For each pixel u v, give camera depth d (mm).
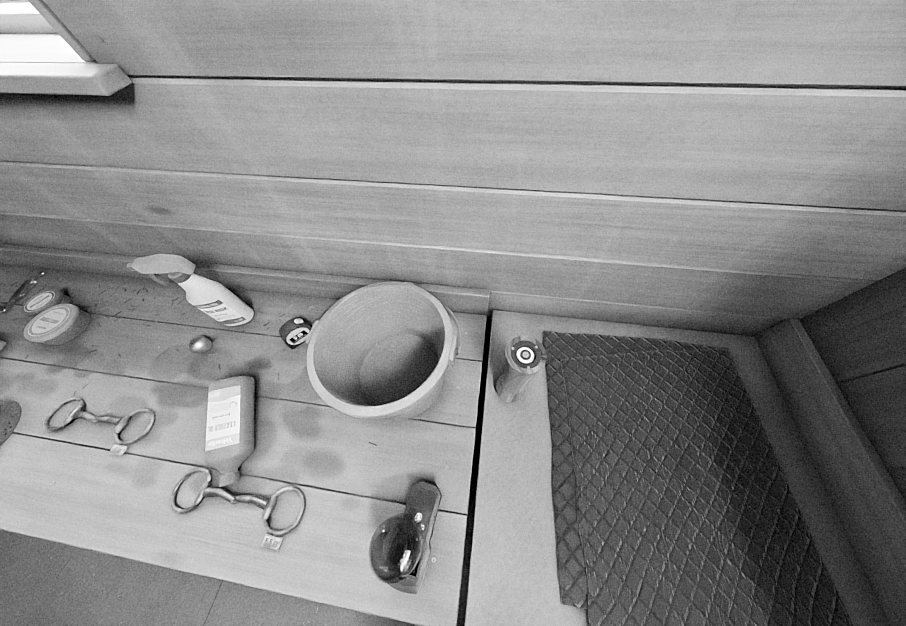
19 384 679
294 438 591
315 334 491
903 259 444
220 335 732
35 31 458
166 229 654
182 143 453
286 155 445
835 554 464
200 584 1139
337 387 499
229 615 1087
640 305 647
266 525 504
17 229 748
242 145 441
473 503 1251
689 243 477
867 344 491
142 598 1122
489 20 283
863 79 281
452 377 649
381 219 531
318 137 412
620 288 601
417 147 403
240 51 336
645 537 475
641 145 359
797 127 320
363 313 580
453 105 351
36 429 620
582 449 548
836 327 537
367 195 488
